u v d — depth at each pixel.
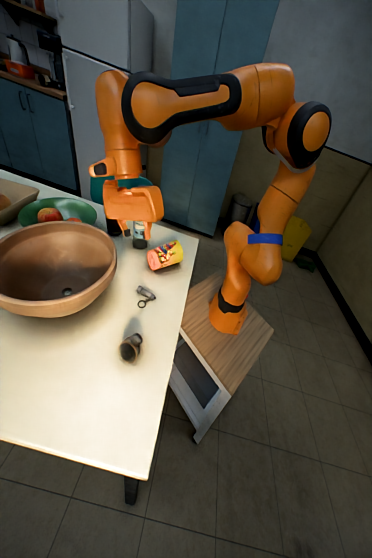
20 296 0.457
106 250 0.576
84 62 1.599
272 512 0.902
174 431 1.013
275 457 1.055
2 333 0.436
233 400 1.200
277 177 0.565
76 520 0.741
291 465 1.049
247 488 0.937
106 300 0.568
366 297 1.924
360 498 1.031
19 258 0.492
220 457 0.990
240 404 1.195
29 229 0.509
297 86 1.962
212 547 0.785
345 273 2.249
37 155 2.069
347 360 1.689
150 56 1.939
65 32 1.519
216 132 1.856
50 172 2.149
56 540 0.700
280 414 1.219
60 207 0.749
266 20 1.441
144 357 0.484
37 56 2.126
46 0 1.891
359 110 1.991
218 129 1.841
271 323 1.749
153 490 0.849
